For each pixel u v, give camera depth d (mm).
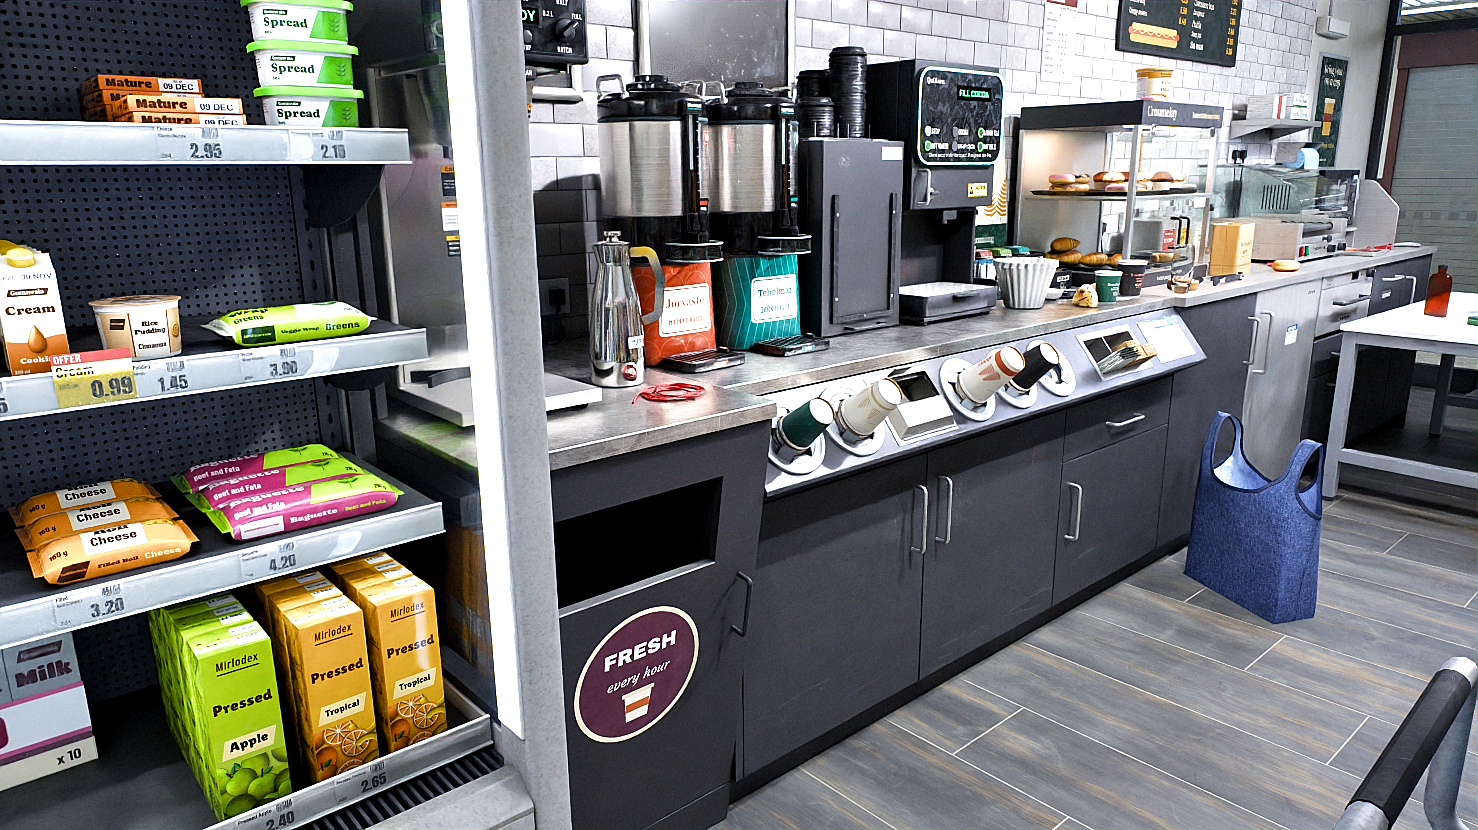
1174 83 4139
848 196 2283
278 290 1425
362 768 1141
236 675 1052
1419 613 2954
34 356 951
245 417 1425
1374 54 5734
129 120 999
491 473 1093
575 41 1498
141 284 1307
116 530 1059
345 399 1489
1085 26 3602
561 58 1488
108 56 1239
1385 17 5747
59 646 1182
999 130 2596
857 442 1952
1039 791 2127
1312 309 3798
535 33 1451
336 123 1106
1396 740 662
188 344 1120
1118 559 3028
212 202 1347
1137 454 2986
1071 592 2855
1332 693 2511
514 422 1062
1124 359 2550
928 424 2074
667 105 1885
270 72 1064
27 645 1159
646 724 1765
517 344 1047
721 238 2134
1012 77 3360
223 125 1007
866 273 2375
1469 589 3118
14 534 1163
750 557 1805
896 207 2394
